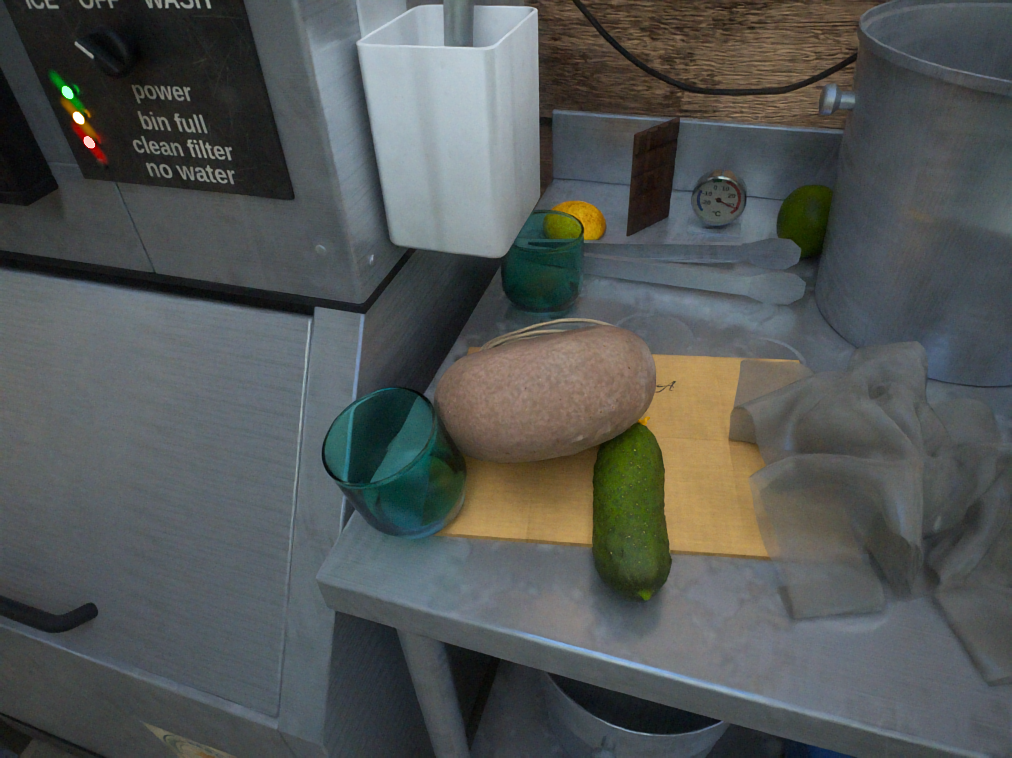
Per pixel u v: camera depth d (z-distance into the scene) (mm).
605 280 714
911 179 493
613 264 700
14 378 635
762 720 393
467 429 435
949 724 364
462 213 488
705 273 669
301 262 506
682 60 812
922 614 413
